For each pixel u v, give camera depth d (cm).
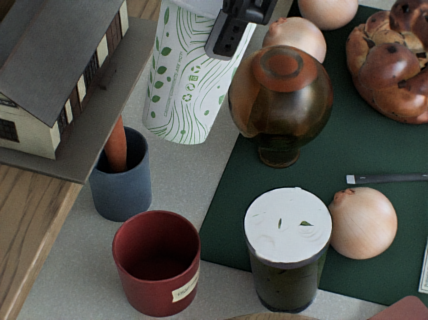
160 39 78.0
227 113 129.2
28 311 111.5
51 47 86.5
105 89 92.5
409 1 131.0
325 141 125.4
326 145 125.0
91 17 90.2
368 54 125.6
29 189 86.3
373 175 121.0
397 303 108.7
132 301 110.2
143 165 113.8
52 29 87.4
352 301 111.2
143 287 105.7
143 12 99.9
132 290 107.5
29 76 84.2
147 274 113.9
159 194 121.4
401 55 124.0
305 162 123.4
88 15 90.1
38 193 86.0
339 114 128.2
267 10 71.5
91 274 114.5
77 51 87.9
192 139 80.7
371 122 127.2
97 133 89.4
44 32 86.8
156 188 121.9
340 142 125.3
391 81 124.0
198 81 77.7
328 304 111.1
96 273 114.5
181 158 124.8
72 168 87.0
